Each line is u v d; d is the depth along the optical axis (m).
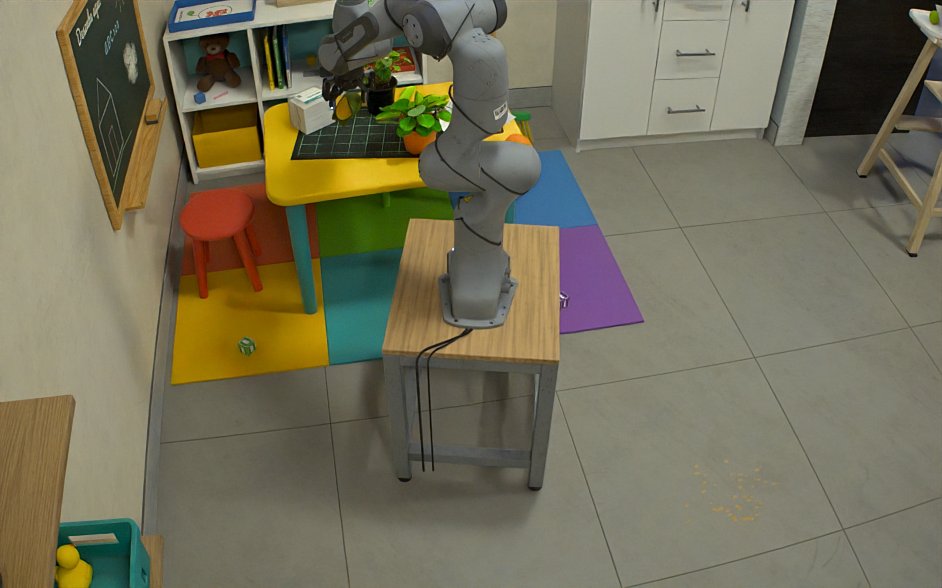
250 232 2.700
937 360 2.442
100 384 1.770
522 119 3.253
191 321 2.562
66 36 1.646
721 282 2.721
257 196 3.053
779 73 3.156
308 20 2.765
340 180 2.269
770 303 2.646
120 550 1.289
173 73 2.787
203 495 2.093
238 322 2.561
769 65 3.120
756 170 3.224
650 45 2.971
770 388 2.373
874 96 3.333
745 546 1.979
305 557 1.968
